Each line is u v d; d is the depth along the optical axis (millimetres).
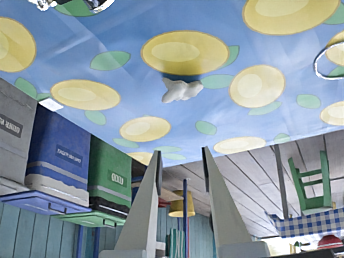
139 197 153
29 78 296
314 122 379
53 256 1931
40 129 1529
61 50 261
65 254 2031
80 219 1783
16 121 1316
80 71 288
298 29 236
